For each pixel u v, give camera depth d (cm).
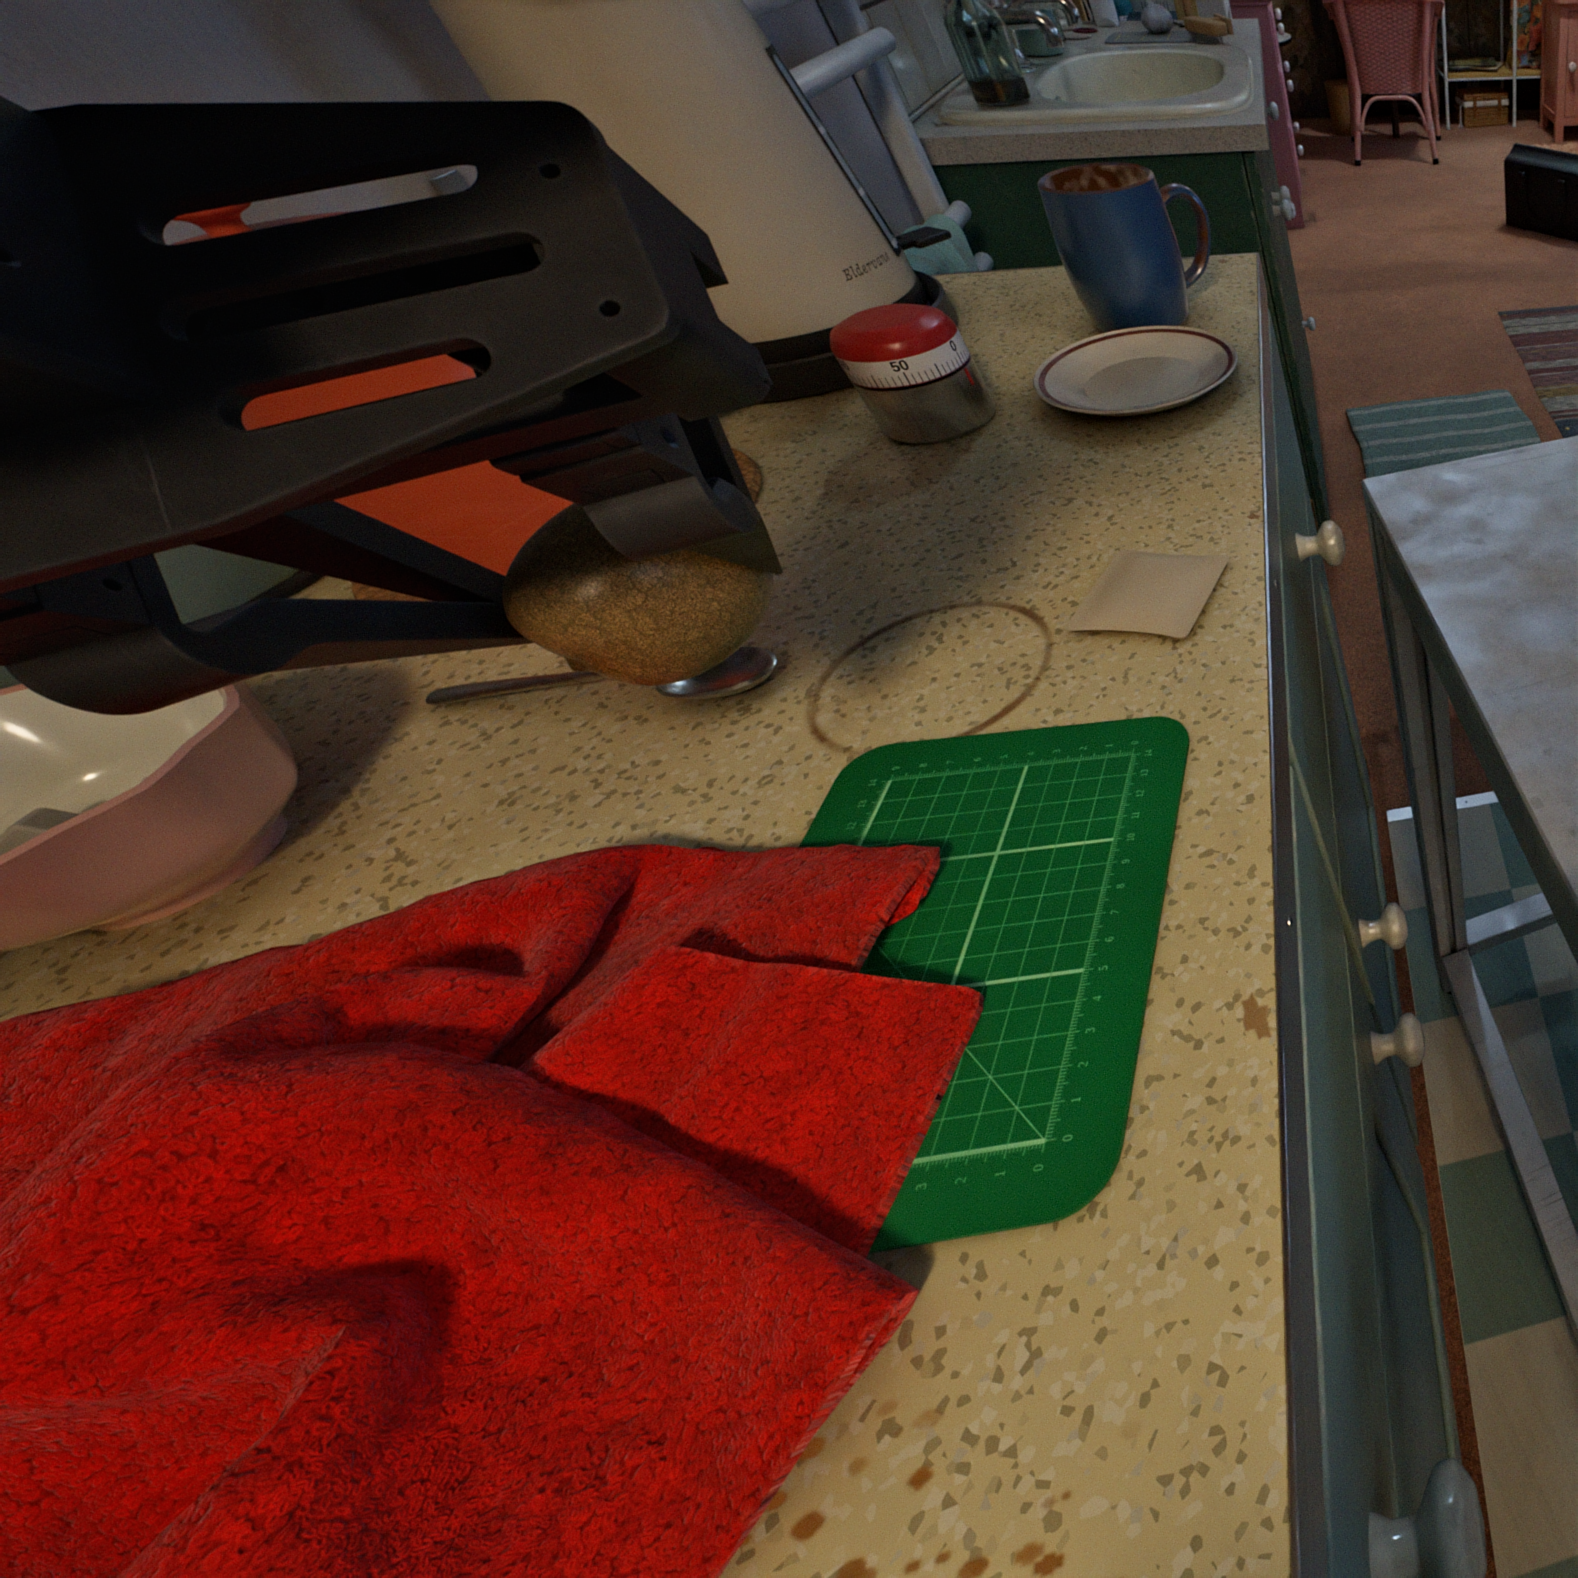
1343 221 352.6
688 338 13.2
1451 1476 25.3
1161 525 42.6
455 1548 15.4
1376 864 111.7
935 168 109.2
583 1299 18.4
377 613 17.0
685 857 27.0
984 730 32.6
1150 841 28.7
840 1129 21.8
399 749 31.7
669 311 12.8
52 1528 15.4
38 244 10.6
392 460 11.9
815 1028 22.6
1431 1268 80.2
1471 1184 98.6
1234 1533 17.2
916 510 43.3
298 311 12.8
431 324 12.0
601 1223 18.6
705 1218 19.0
